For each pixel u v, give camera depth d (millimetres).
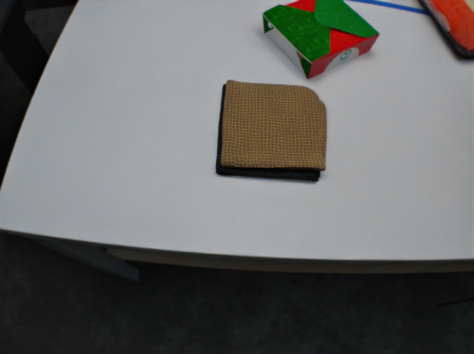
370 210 472
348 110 538
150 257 925
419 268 918
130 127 519
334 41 535
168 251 455
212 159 499
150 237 452
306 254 447
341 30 547
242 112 509
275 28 548
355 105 543
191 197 476
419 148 514
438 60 595
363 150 510
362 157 505
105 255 818
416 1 670
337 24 545
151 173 489
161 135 514
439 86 568
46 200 469
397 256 445
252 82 556
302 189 483
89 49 589
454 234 457
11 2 635
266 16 554
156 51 583
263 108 512
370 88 558
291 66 572
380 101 548
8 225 451
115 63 573
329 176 492
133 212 465
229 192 480
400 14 645
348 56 565
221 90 549
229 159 470
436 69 585
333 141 515
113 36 601
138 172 489
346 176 492
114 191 477
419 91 561
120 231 454
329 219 466
